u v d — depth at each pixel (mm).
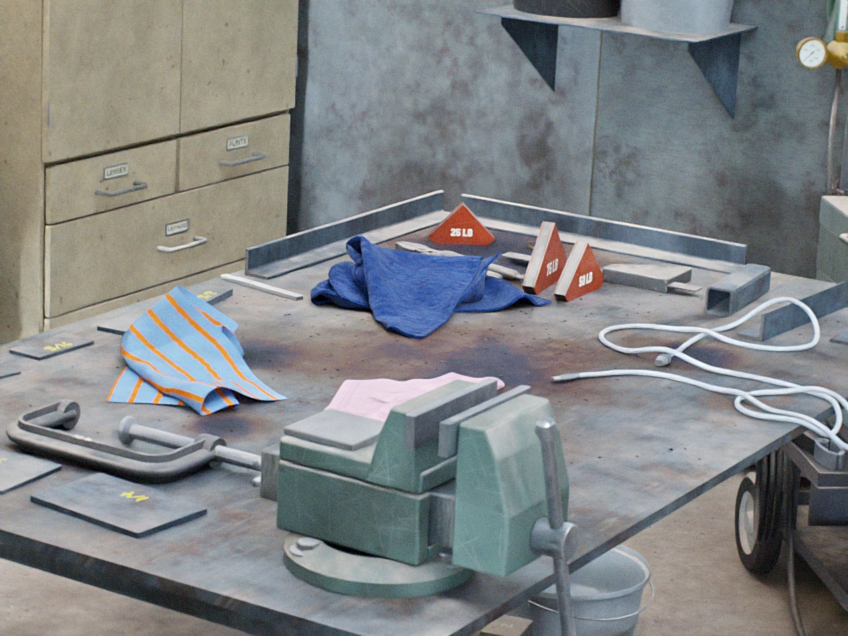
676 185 5274
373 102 5650
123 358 2916
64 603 4453
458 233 3567
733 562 4831
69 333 3009
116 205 5187
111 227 5185
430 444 2207
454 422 2147
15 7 4923
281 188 5719
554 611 3912
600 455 2648
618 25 5004
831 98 5044
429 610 2192
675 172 5269
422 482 2204
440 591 2235
